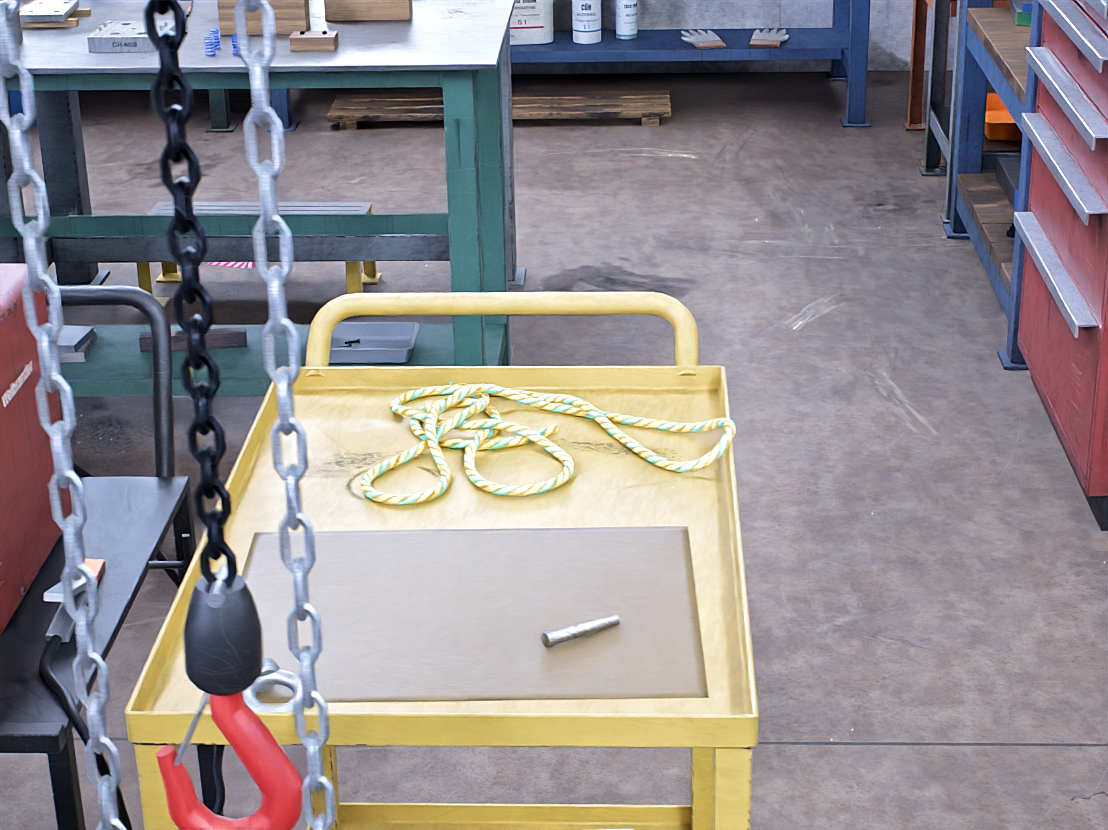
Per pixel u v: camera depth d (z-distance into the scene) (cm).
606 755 279.9
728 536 182.5
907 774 274.2
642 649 164.1
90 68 311.7
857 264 467.3
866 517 346.4
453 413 209.6
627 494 190.9
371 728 151.6
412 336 375.0
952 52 633.0
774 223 496.6
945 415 386.0
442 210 511.6
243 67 310.6
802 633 310.1
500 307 218.4
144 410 395.9
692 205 511.4
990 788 270.7
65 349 374.5
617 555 179.4
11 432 191.6
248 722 109.2
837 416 386.5
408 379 215.5
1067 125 351.9
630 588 173.7
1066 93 340.4
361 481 192.7
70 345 374.0
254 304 450.5
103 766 175.2
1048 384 368.9
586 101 591.3
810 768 276.0
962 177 474.5
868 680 296.9
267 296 455.1
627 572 176.4
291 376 93.6
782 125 579.7
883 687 295.0
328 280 464.3
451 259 327.2
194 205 458.9
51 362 94.5
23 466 195.2
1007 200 457.4
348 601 172.5
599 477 194.6
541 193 523.4
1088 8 335.0
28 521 196.8
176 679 161.2
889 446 373.3
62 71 312.1
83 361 375.8
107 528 210.7
